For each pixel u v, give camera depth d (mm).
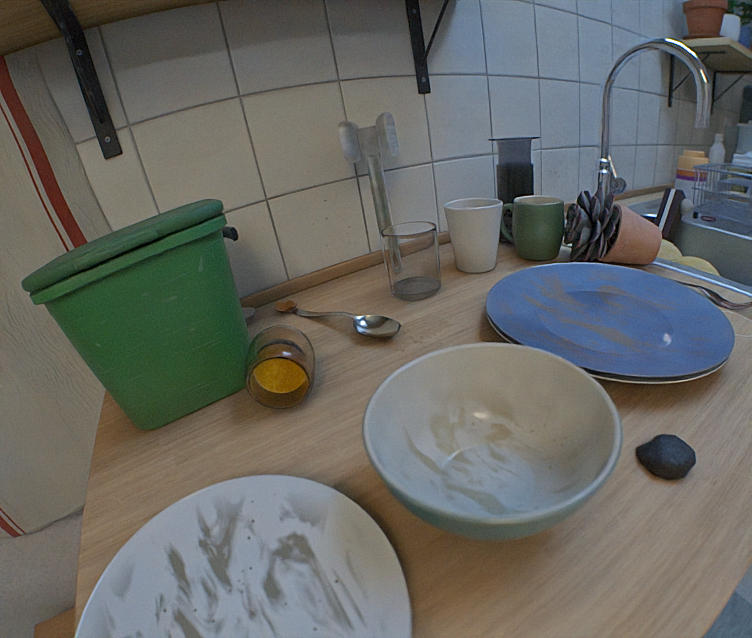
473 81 537
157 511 256
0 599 529
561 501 189
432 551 203
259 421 326
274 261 544
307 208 528
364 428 198
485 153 623
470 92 546
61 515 499
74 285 233
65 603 618
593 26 574
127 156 373
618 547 180
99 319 261
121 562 202
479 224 469
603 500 206
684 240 680
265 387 333
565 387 220
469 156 611
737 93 987
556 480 208
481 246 492
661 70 729
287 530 219
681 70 767
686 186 735
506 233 567
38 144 301
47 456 464
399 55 463
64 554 573
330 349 408
